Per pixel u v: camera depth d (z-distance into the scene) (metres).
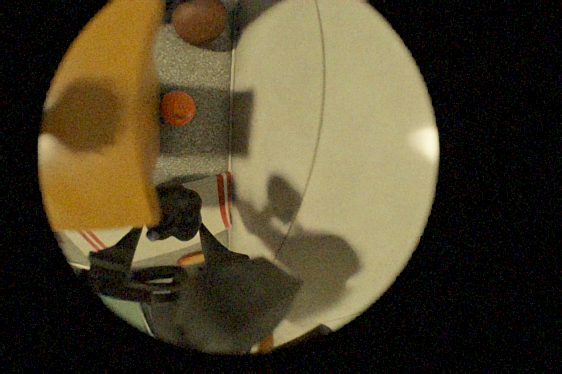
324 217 0.083
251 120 0.156
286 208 0.122
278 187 0.130
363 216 0.054
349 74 0.052
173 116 0.114
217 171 0.214
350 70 0.051
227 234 0.291
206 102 0.166
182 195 0.133
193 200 0.136
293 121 0.103
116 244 0.051
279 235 0.135
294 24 0.070
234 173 0.219
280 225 0.132
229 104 0.189
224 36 0.141
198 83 0.150
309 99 0.084
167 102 0.107
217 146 0.199
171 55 0.115
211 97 0.168
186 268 0.241
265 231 0.160
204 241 0.129
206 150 0.190
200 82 0.151
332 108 0.070
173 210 0.120
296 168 0.107
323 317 0.052
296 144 0.104
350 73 0.051
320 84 0.073
